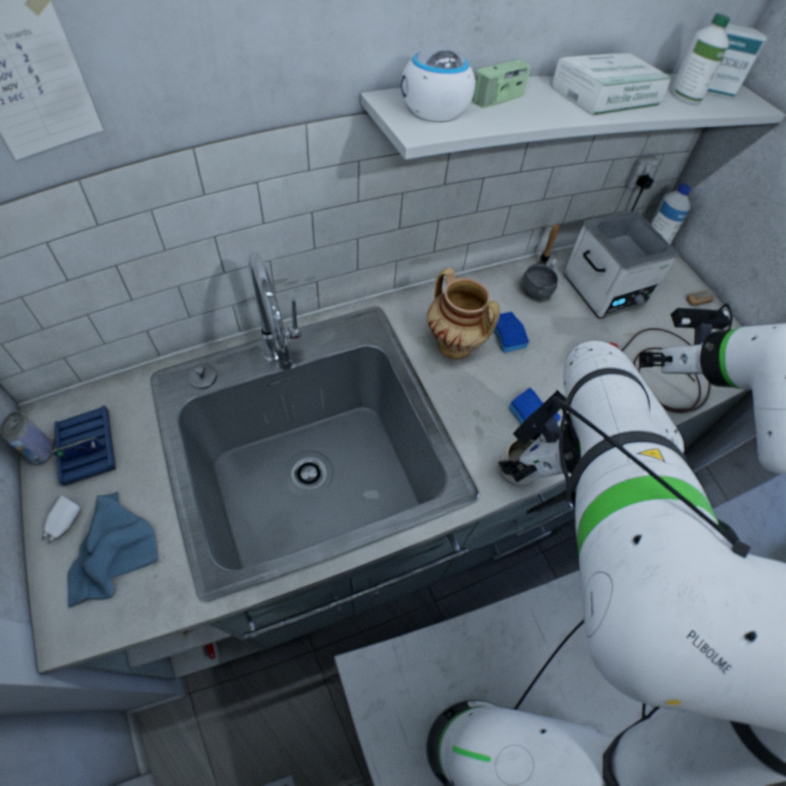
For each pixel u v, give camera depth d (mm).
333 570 918
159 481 986
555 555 1853
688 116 911
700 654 274
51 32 550
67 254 828
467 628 849
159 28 610
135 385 1105
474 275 1356
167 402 1084
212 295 1069
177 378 1120
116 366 1106
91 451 984
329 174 944
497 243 1318
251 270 936
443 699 781
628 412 533
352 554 938
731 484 2049
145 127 722
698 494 387
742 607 282
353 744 1461
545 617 865
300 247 1066
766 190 1129
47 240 786
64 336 969
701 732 415
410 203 1088
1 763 806
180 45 643
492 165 1086
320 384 1250
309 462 1303
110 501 932
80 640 800
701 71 881
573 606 877
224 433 1241
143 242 886
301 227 1023
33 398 1060
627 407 546
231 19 644
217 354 1160
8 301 839
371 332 1224
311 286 1175
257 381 1145
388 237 1147
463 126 785
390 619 1697
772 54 983
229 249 990
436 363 1189
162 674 1315
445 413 1118
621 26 890
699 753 413
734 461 2114
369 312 1257
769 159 1090
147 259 921
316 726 1484
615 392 577
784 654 269
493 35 825
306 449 1323
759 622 277
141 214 838
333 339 1206
